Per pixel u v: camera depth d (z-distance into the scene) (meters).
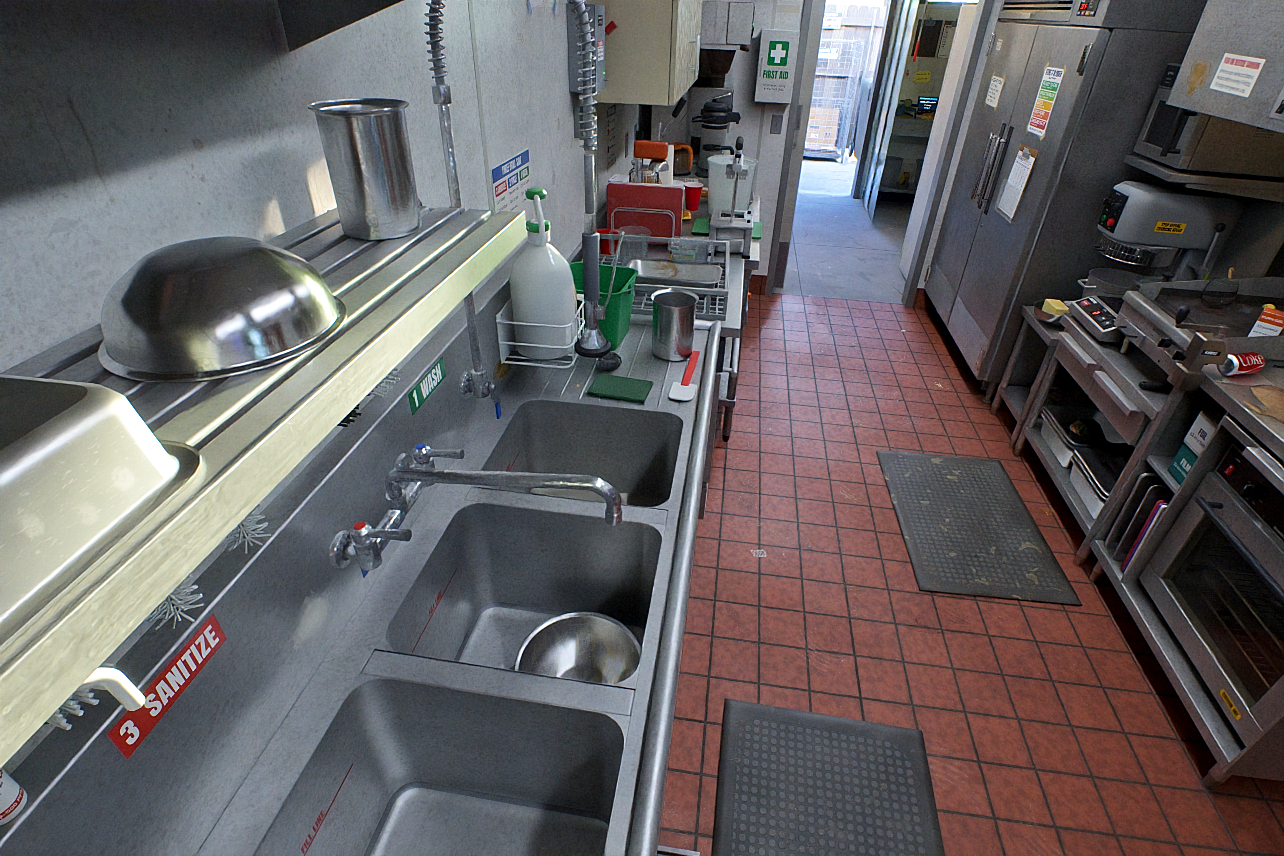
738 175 2.429
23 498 0.301
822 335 4.082
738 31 3.185
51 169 0.538
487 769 1.021
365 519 1.026
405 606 1.052
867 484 2.815
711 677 1.986
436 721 0.965
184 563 0.363
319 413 0.475
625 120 3.113
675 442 1.577
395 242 0.766
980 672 2.022
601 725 0.903
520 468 1.603
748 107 3.960
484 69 1.411
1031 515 2.655
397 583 1.074
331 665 0.938
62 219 0.552
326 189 0.915
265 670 0.816
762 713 1.878
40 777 0.548
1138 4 2.367
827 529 2.565
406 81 1.096
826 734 1.828
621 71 2.216
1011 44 3.271
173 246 0.528
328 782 0.867
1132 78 2.500
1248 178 2.313
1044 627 2.178
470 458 1.371
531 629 1.366
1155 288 2.243
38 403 0.335
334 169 0.727
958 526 2.587
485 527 1.285
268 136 0.790
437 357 1.227
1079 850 1.585
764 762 1.755
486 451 1.394
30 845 0.527
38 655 0.283
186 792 0.699
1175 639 1.936
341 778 0.899
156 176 0.641
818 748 1.792
